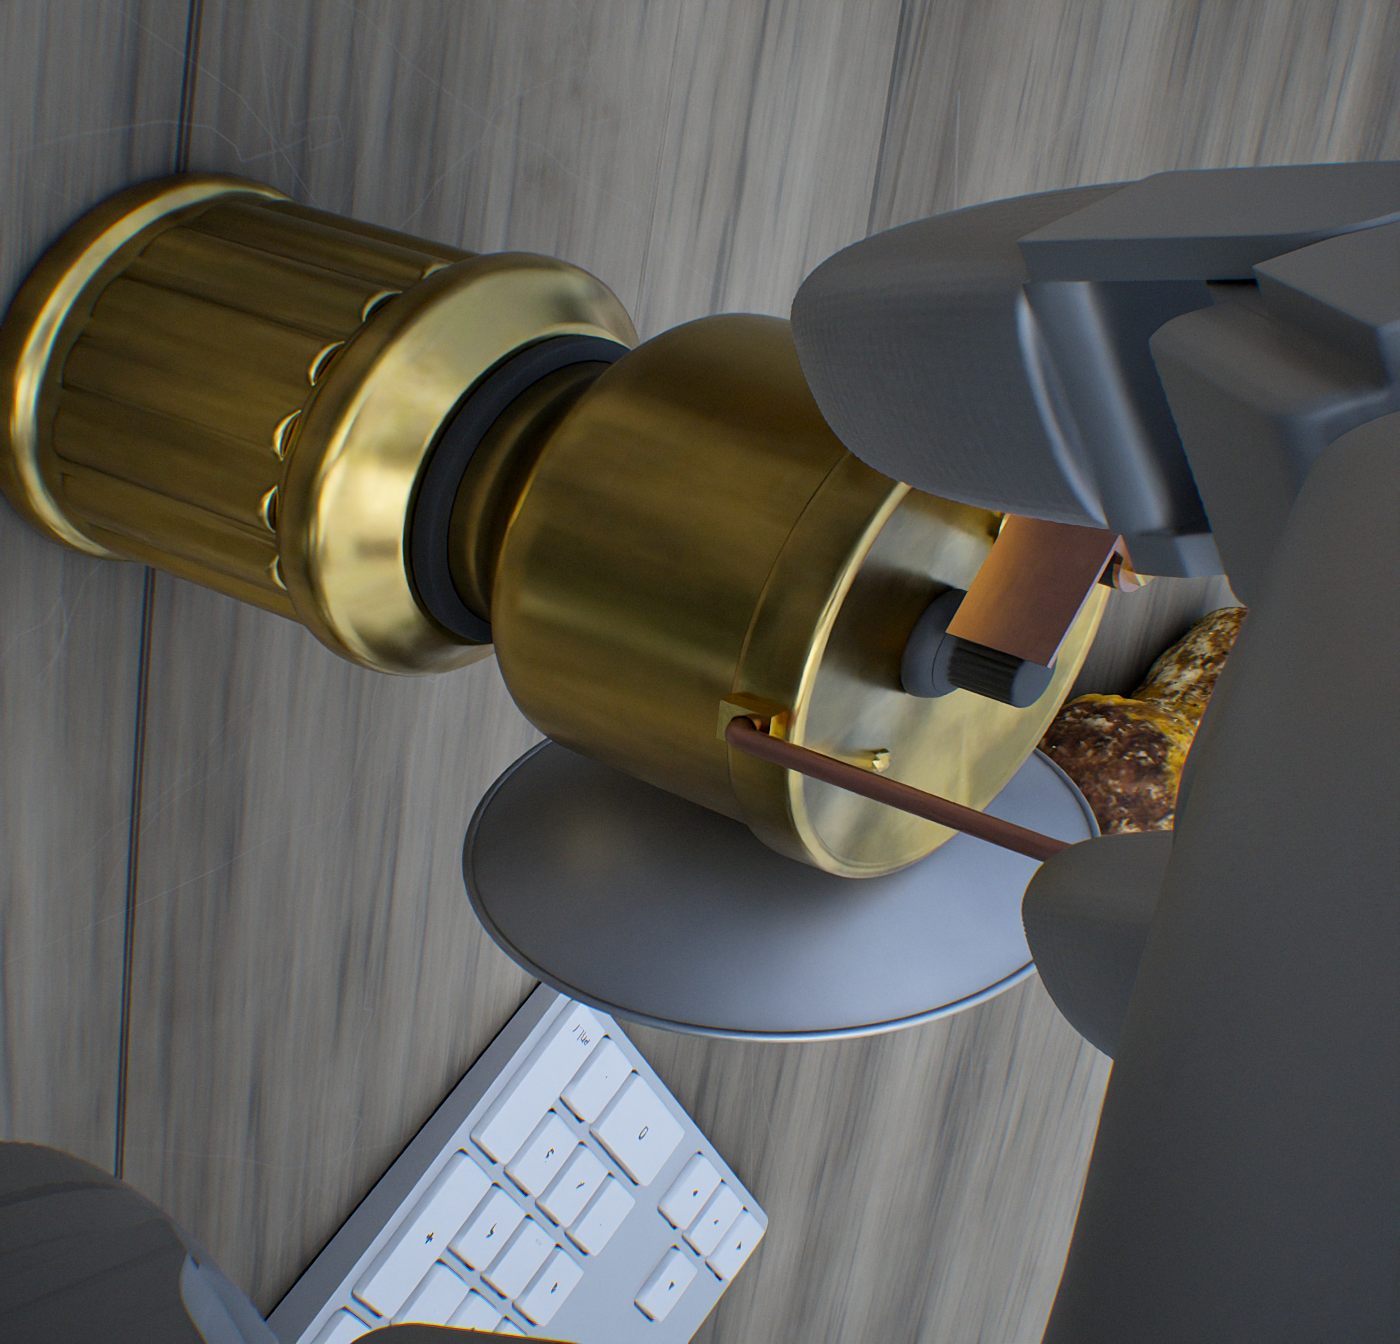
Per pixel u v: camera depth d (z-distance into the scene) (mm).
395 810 459
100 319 341
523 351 328
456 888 483
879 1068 664
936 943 330
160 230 347
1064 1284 89
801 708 287
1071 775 613
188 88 355
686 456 298
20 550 365
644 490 298
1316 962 88
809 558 286
